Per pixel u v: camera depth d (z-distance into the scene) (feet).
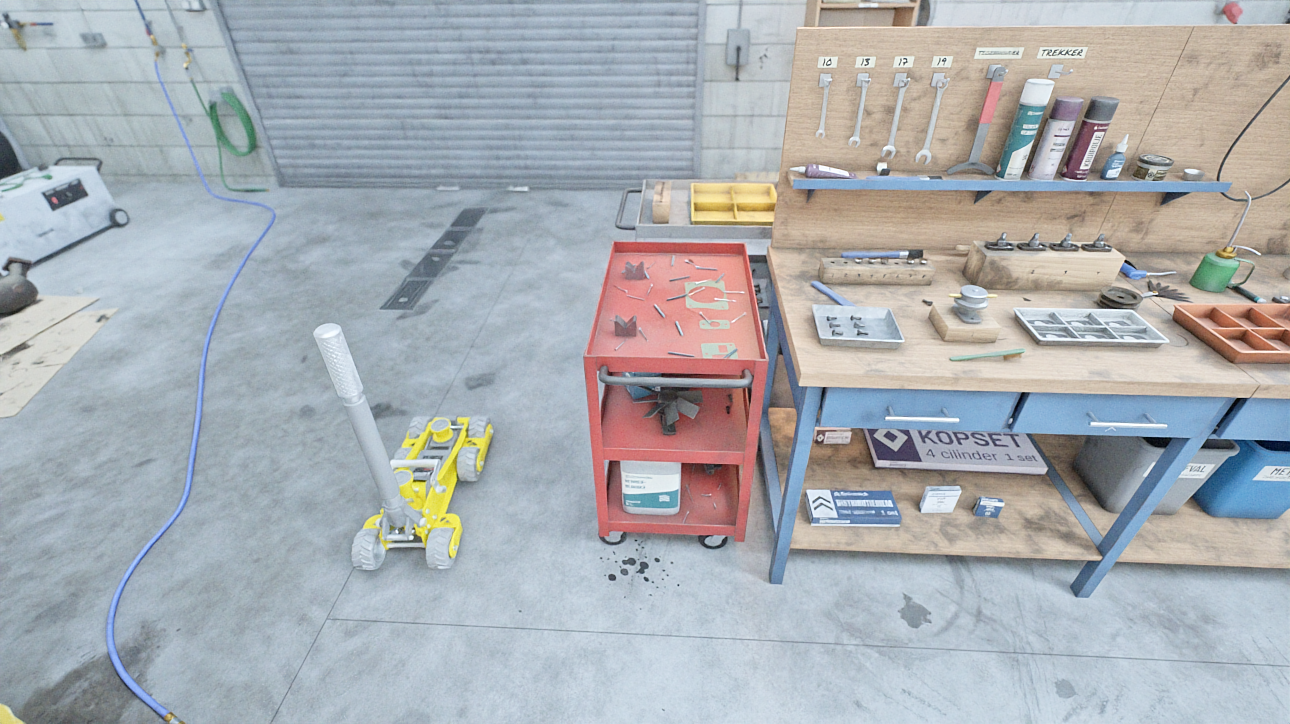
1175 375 4.327
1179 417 4.528
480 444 7.550
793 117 5.447
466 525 6.871
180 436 8.188
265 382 9.182
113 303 11.296
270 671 5.513
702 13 13.559
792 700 5.245
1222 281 5.250
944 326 4.709
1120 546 5.526
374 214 14.881
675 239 13.401
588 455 7.785
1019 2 13.336
